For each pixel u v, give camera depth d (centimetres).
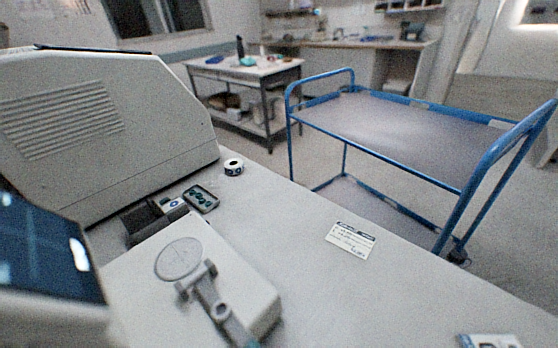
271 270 48.3
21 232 23.9
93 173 57.8
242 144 286.5
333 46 314.1
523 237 147.0
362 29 321.0
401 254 48.6
